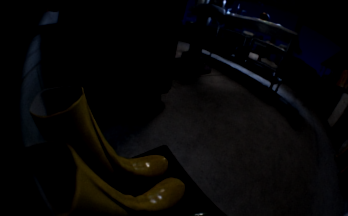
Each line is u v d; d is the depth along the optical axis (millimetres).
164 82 621
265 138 691
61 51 146
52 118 53
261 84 1755
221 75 1488
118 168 222
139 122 542
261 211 307
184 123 628
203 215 245
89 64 283
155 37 429
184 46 2956
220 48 1769
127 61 409
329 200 261
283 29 844
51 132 53
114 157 205
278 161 547
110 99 442
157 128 548
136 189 290
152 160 354
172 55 549
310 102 2353
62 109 103
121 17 270
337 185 347
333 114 1289
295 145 700
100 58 309
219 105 869
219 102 905
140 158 341
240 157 530
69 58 194
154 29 400
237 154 542
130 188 283
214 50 1821
